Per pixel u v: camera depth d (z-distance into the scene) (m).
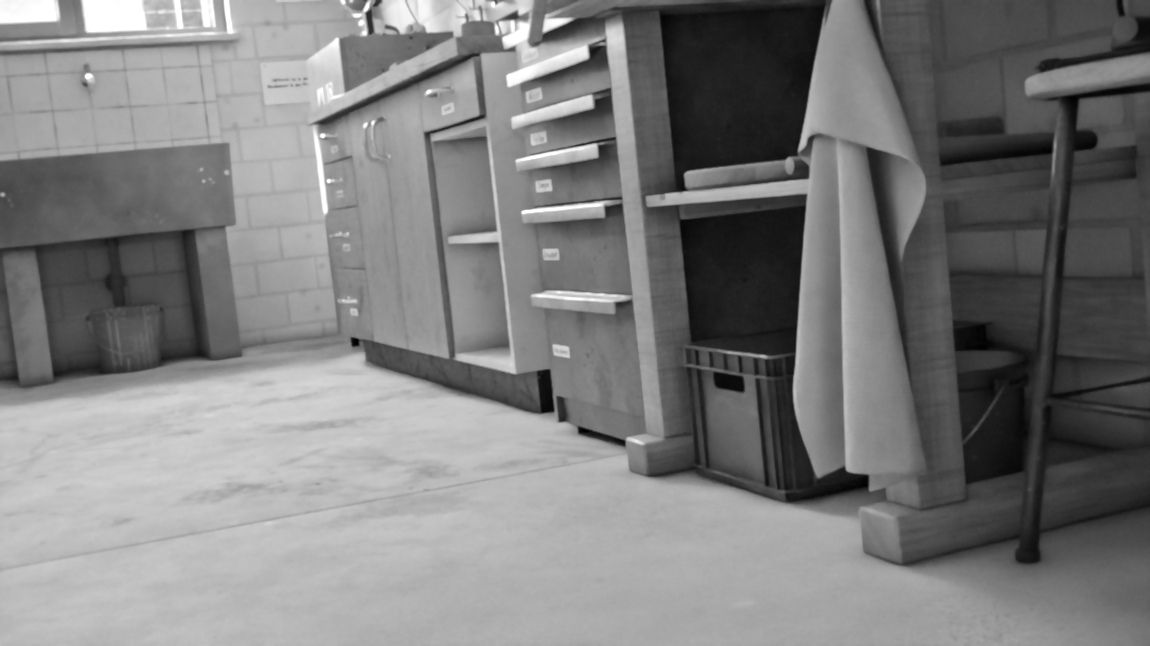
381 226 3.903
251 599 1.758
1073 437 2.182
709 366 2.121
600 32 2.328
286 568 1.900
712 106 2.371
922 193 1.528
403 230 3.685
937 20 2.359
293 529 2.143
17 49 5.325
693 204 2.242
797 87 2.435
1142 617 1.345
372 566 1.861
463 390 3.598
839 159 1.566
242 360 5.143
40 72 5.387
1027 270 2.231
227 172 5.184
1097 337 1.987
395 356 4.232
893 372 1.538
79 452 3.214
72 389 4.723
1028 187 1.743
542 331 3.050
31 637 1.690
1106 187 2.046
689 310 2.371
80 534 2.277
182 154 5.120
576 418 2.720
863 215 1.547
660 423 2.268
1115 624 1.334
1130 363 2.047
